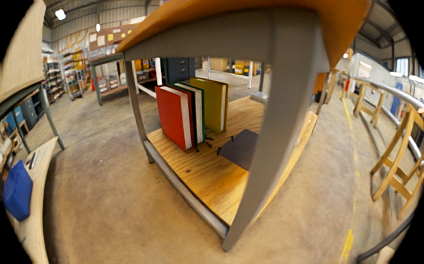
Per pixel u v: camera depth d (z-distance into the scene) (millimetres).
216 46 148
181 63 2896
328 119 1647
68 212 470
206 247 504
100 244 401
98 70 6155
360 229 340
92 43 1696
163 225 588
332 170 840
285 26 80
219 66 4278
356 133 1319
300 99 99
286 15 74
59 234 298
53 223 329
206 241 531
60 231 321
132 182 803
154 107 1839
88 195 641
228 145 789
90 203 596
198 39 164
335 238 393
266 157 151
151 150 772
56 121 1640
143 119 1544
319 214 566
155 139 834
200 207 494
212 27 139
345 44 98
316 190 718
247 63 3892
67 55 2610
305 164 935
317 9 52
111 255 373
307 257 371
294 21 72
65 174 725
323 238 428
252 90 2557
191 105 669
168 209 672
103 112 1788
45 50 1945
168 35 211
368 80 1571
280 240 497
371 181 610
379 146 1000
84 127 1405
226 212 459
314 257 355
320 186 738
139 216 611
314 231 486
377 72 2687
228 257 457
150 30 196
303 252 404
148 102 2017
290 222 573
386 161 482
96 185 727
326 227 479
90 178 765
